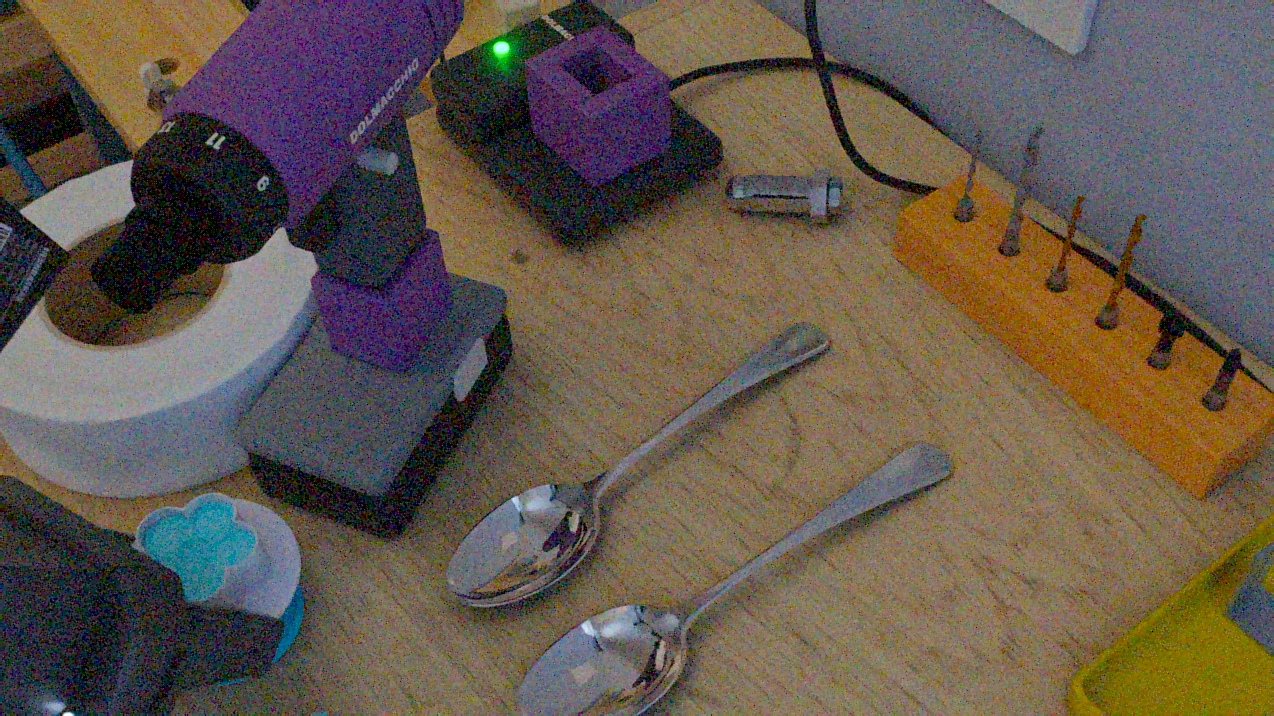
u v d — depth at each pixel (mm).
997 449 570
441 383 548
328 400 542
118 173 624
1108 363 562
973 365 600
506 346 596
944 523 548
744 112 718
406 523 552
